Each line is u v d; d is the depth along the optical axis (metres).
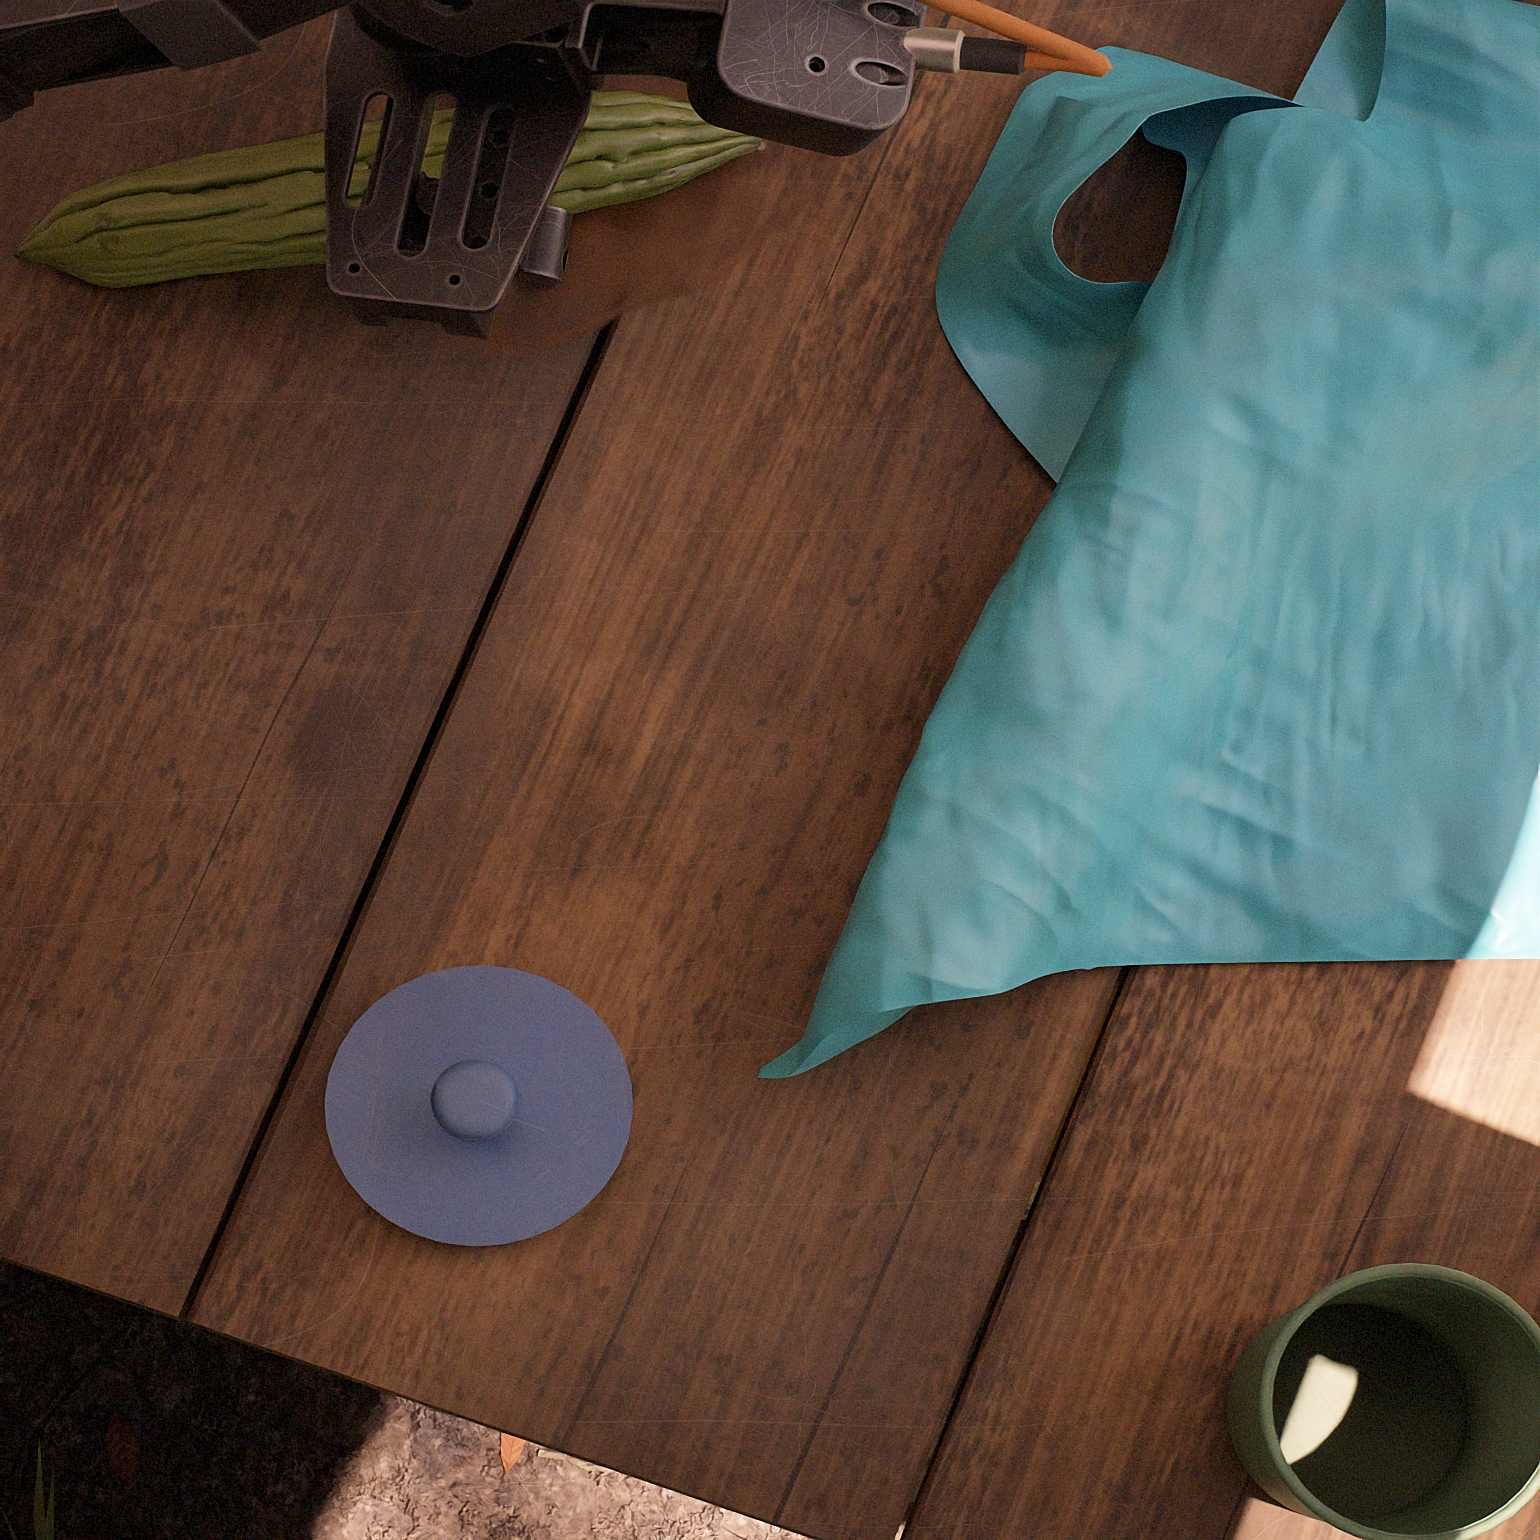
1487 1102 1.177
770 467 1.205
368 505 1.202
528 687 1.194
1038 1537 1.156
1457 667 1.192
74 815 1.187
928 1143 1.174
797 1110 1.175
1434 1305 1.114
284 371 1.209
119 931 1.182
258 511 1.202
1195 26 1.228
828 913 1.184
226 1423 2.048
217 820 1.187
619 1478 2.045
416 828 1.187
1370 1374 1.160
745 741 1.192
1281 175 1.173
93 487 1.202
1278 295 1.160
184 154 1.219
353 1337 1.164
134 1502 2.041
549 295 1.213
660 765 1.191
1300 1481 1.051
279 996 1.179
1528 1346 1.064
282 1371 2.052
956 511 1.203
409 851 1.186
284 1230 1.168
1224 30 1.228
